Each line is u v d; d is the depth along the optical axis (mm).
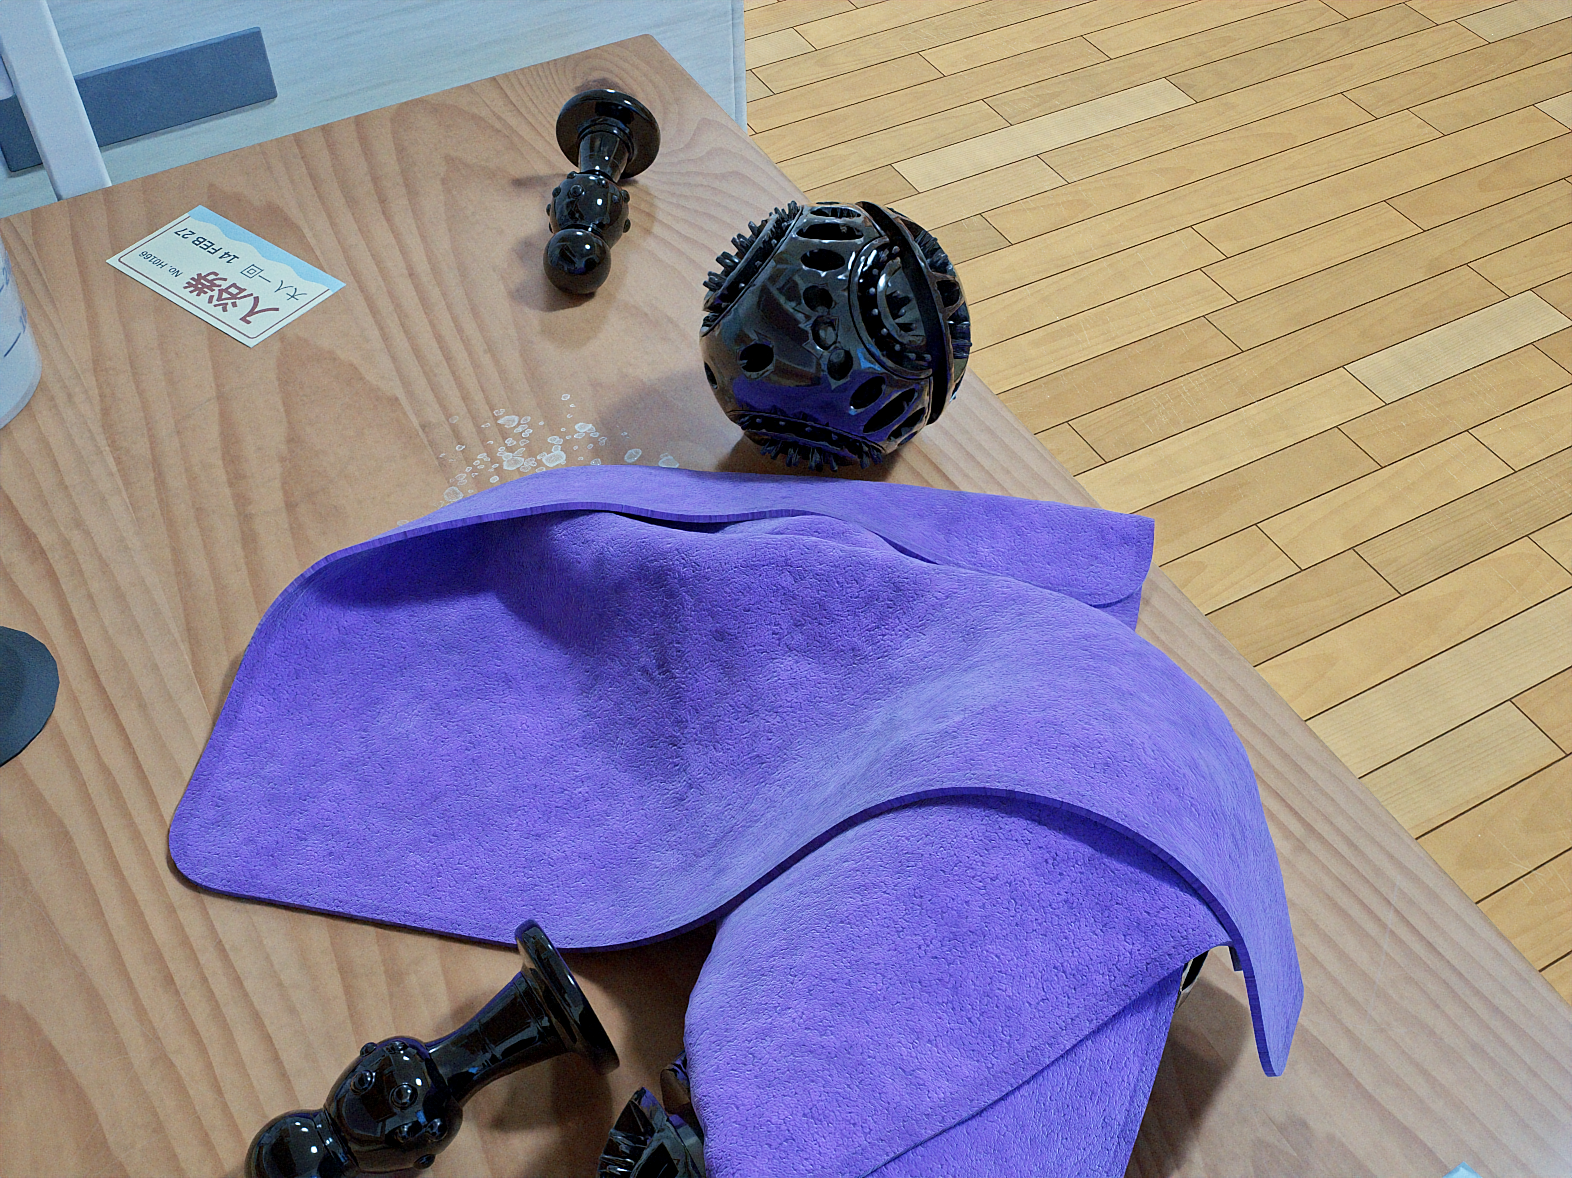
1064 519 499
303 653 471
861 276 485
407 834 434
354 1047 396
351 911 419
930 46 2337
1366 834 435
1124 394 1830
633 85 688
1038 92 2253
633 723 448
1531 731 1510
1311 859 430
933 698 387
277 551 508
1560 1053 392
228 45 704
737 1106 293
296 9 710
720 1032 310
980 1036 312
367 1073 360
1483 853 1421
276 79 727
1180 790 347
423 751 452
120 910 422
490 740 455
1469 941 413
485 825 436
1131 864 334
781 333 474
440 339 577
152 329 583
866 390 488
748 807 411
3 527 517
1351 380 1843
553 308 588
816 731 414
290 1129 357
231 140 736
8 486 529
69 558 507
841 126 2199
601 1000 405
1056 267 1986
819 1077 299
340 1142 358
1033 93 2251
